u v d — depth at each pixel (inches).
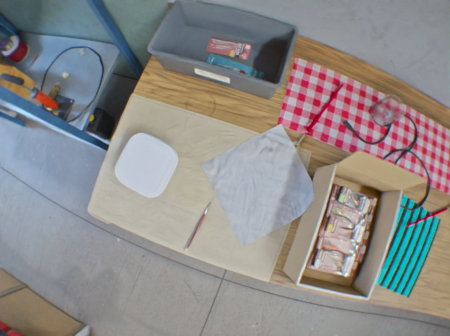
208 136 28.30
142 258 58.26
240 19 26.80
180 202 27.20
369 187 26.46
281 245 26.29
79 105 41.92
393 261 25.41
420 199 26.67
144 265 57.98
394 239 25.85
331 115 28.47
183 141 28.25
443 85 22.45
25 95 41.48
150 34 37.98
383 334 53.05
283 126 28.33
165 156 25.23
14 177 62.00
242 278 57.24
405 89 26.81
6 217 59.97
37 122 64.64
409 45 20.13
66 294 56.38
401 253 25.52
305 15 23.33
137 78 60.57
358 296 20.80
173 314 55.84
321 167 25.68
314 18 23.23
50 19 38.44
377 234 24.07
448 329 52.28
